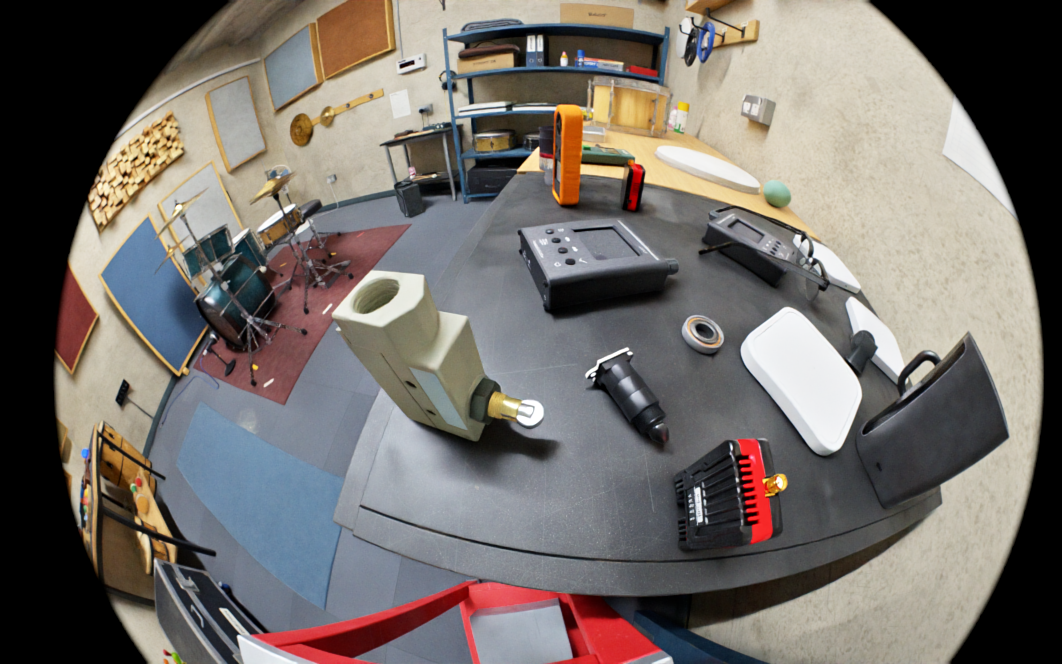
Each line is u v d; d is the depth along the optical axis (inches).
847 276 10.18
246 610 18.89
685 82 35.18
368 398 45.95
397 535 4.54
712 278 9.03
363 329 3.18
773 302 8.56
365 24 29.18
